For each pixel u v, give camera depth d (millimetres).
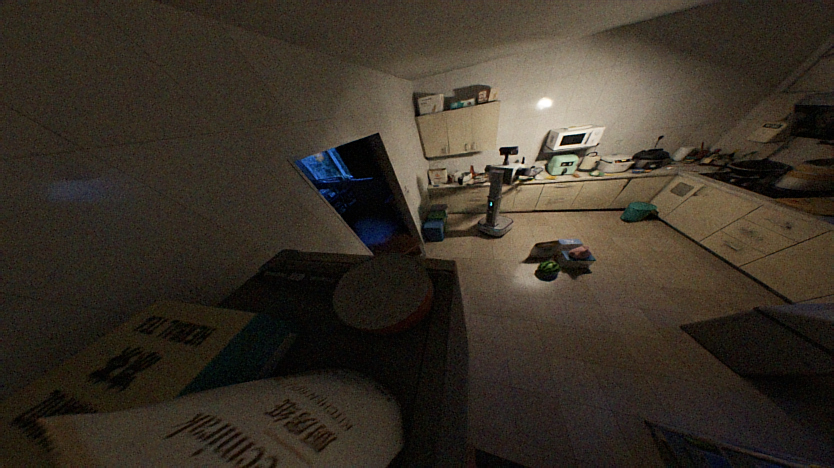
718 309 1495
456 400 429
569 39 1757
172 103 470
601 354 1381
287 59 762
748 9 1498
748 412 1052
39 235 325
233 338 247
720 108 1992
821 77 1568
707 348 1296
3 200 300
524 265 2203
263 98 674
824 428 969
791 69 1698
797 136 1601
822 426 975
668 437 962
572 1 921
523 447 1083
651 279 1797
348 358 296
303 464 116
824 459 899
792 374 977
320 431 143
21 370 312
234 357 247
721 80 1831
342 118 1082
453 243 2778
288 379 209
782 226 1410
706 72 1807
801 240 1349
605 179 2374
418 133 2572
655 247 2102
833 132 1414
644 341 1403
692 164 2213
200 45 518
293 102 787
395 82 1828
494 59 1991
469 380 1384
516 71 2056
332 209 998
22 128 313
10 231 305
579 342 1467
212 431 128
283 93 745
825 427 971
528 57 1950
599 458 1008
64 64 346
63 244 344
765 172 1677
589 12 1129
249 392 175
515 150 1863
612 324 1533
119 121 399
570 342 1477
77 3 357
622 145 2449
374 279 354
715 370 1212
